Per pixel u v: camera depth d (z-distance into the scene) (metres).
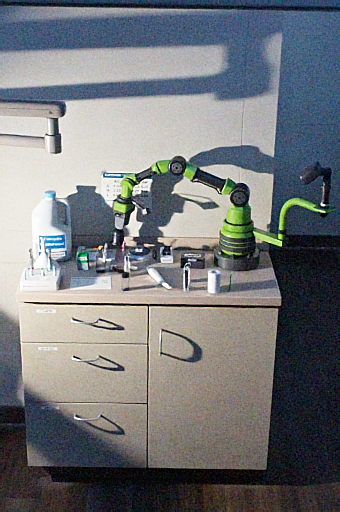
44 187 3.304
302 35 5.174
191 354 3.092
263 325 3.046
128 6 0.820
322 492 3.327
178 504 3.246
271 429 3.722
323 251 5.663
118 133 3.220
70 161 3.263
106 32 3.076
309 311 4.817
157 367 3.113
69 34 3.079
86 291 3.004
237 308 3.022
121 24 3.065
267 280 3.119
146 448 3.250
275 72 3.130
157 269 3.196
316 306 4.879
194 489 3.331
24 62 3.118
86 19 3.059
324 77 5.271
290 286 5.131
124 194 3.208
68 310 3.025
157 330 3.055
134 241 3.372
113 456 3.265
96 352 3.090
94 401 3.170
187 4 0.808
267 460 3.513
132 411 3.186
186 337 3.065
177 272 3.173
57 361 3.105
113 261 3.261
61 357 3.098
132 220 3.355
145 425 3.210
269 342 3.072
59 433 3.225
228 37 3.082
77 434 3.226
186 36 3.081
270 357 3.096
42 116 2.834
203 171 3.148
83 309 3.023
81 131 3.218
